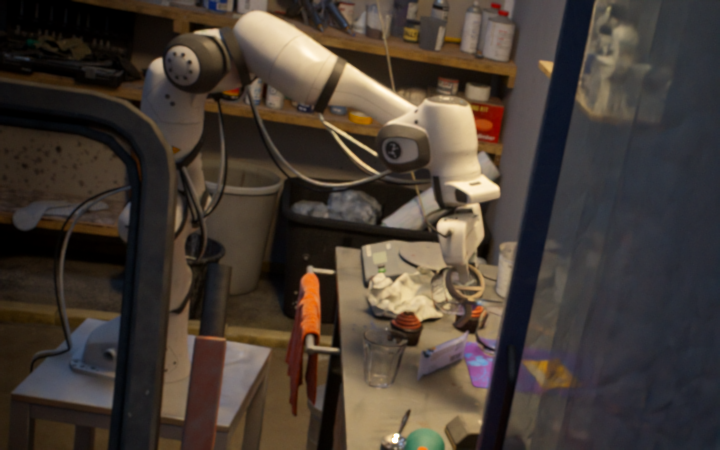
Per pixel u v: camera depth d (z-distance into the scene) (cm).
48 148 456.9
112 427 114.9
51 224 436.1
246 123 464.8
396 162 199.4
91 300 429.7
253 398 256.1
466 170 198.2
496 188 197.5
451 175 197.8
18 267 446.0
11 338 395.6
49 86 118.5
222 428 219.8
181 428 220.1
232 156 469.0
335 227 427.7
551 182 141.3
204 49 201.1
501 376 150.5
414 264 252.6
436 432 179.2
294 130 468.9
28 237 467.5
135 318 116.2
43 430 344.3
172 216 119.1
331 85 203.6
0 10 435.7
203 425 121.3
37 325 406.7
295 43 201.8
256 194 439.7
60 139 456.3
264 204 446.3
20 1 429.9
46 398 217.9
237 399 230.3
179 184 223.2
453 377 213.9
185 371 234.8
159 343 116.2
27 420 219.5
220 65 202.6
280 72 201.6
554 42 384.3
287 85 202.4
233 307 447.2
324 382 406.3
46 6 432.4
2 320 404.6
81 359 232.1
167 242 118.3
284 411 381.0
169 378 231.4
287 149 471.4
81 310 412.6
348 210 443.1
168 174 119.6
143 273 117.1
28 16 430.4
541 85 396.4
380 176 207.5
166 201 119.0
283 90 203.8
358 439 185.2
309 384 234.4
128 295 117.6
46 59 421.6
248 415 257.7
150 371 115.4
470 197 194.6
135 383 114.9
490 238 444.9
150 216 118.4
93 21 435.7
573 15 133.9
